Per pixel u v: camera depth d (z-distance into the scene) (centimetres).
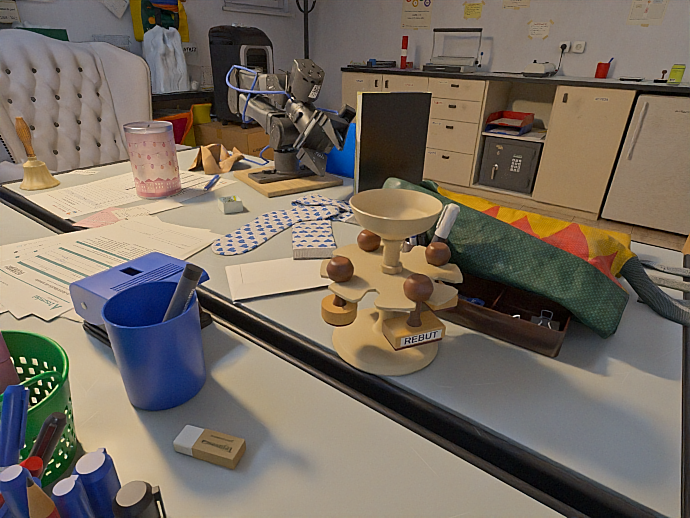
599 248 55.9
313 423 39.6
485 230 55.6
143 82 210.1
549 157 297.3
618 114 265.4
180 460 35.8
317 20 435.4
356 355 46.9
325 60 446.2
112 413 40.1
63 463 34.1
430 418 41.9
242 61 271.9
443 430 41.4
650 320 56.3
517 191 325.2
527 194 320.6
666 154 259.4
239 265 66.5
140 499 18.0
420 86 334.6
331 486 34.0
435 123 337.8
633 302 60.3
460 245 56.5
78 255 68.6
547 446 37.9
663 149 259.4
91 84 204.8
